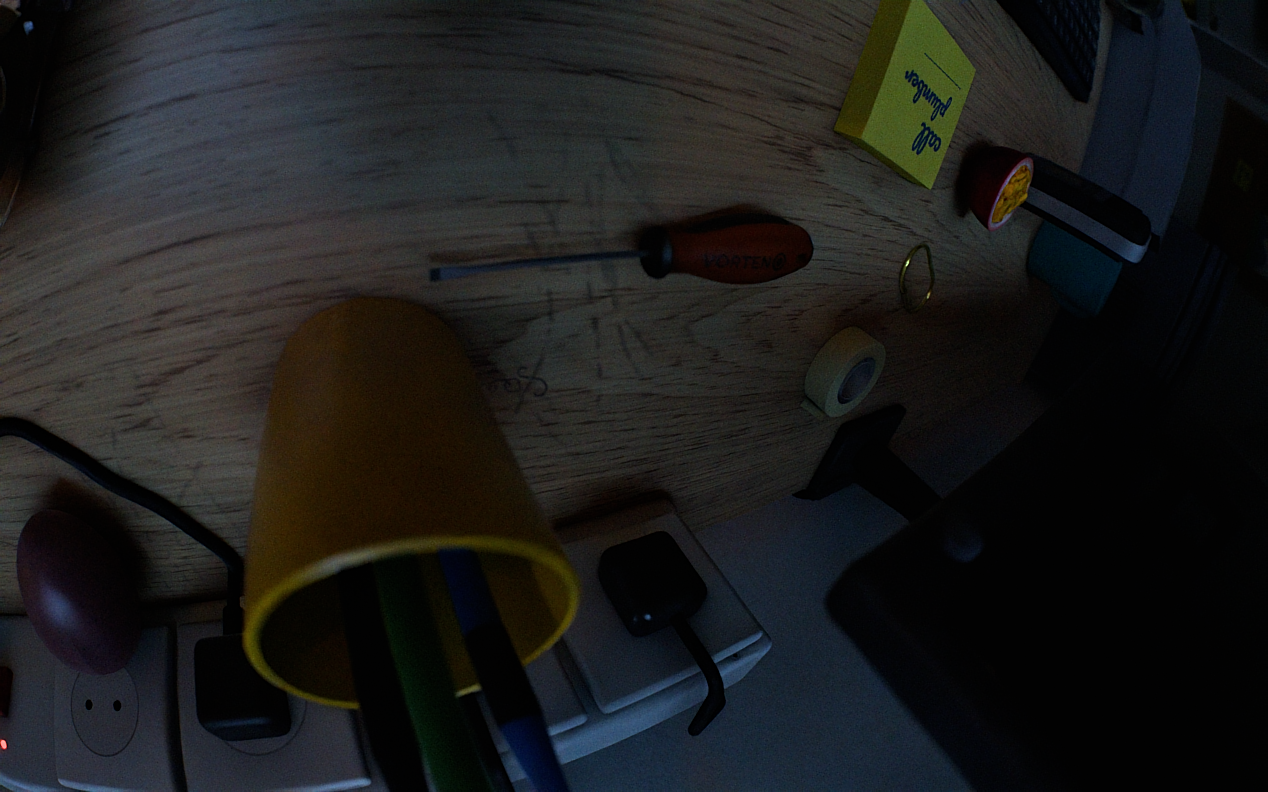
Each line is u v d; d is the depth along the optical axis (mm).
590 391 201
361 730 136
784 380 269
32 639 76
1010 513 97
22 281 56
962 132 219
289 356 113
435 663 67
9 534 72
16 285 54
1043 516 96
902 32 141
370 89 98
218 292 104
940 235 268
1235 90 415
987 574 79
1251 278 597
